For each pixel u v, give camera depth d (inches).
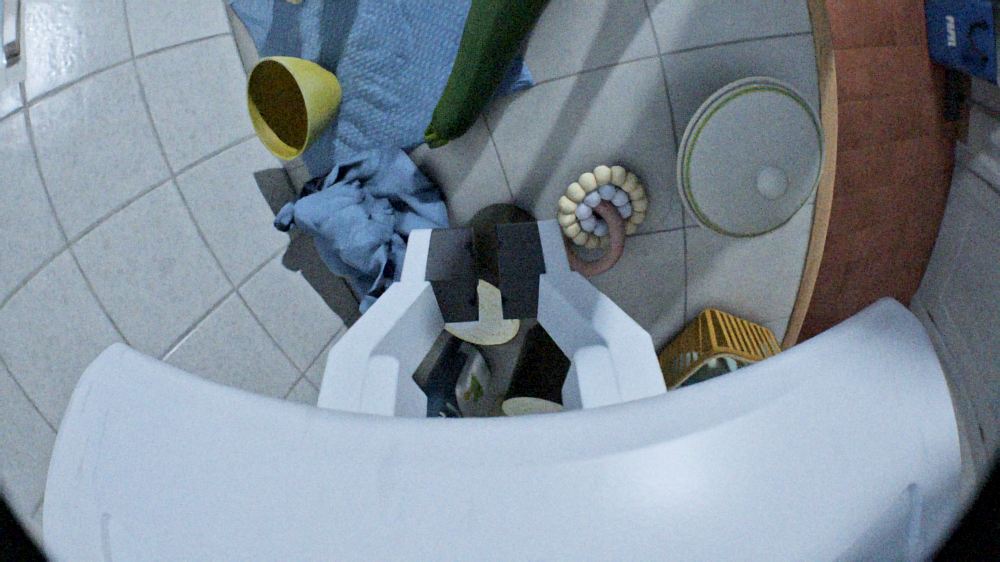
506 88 10.18
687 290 11.39
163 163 9.59
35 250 3.53
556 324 2.59
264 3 11.42
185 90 10.60
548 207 11.76
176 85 10.14
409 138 12.23
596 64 9.03
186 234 10.31
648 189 10.22
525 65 9.68
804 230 8.59
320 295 16.53
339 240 11.83
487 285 8.73
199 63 11.21
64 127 5.03
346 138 13.26
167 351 8.20
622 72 8.88
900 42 18.64
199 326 9.94
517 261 2.64
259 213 14.03
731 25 7.05
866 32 21.83
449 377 14.47
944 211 21.13
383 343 2.14
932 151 20.55
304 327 15.07
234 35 12.98
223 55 12.46
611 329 2.03
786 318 10.26
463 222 13.30
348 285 18.52
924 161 22.25
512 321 9.12
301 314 15.12
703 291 11.16
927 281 25.30
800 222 8.56
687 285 11.29
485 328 9.67
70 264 5.02
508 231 2.92
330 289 17.25
